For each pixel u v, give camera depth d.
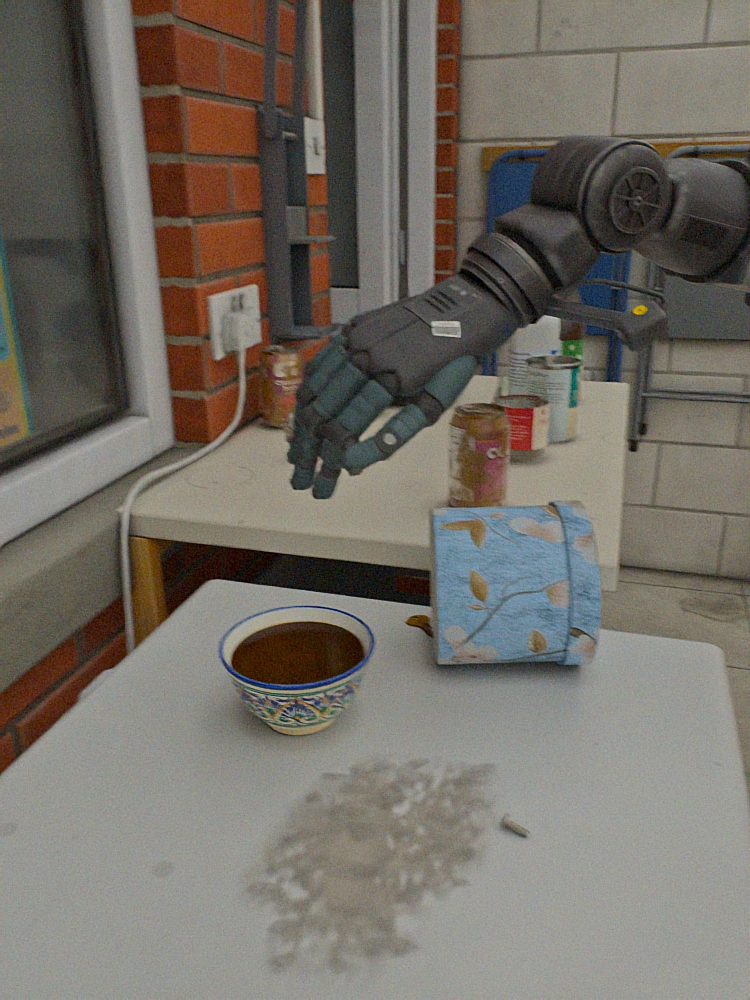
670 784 0.578
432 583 0.734
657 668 0.714
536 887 0.495
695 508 2.692
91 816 0.556
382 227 2.485
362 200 2.477
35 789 0.581
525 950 0.455
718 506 2.669
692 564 2.758
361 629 0.662
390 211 2.516
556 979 0.438
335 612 0.683
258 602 0.835
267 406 1.227
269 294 1.291
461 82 2.461
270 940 0.463
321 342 1.543
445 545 0.665
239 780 0.587
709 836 0.532
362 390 0.492
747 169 0.550
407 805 0.562
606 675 0.705
